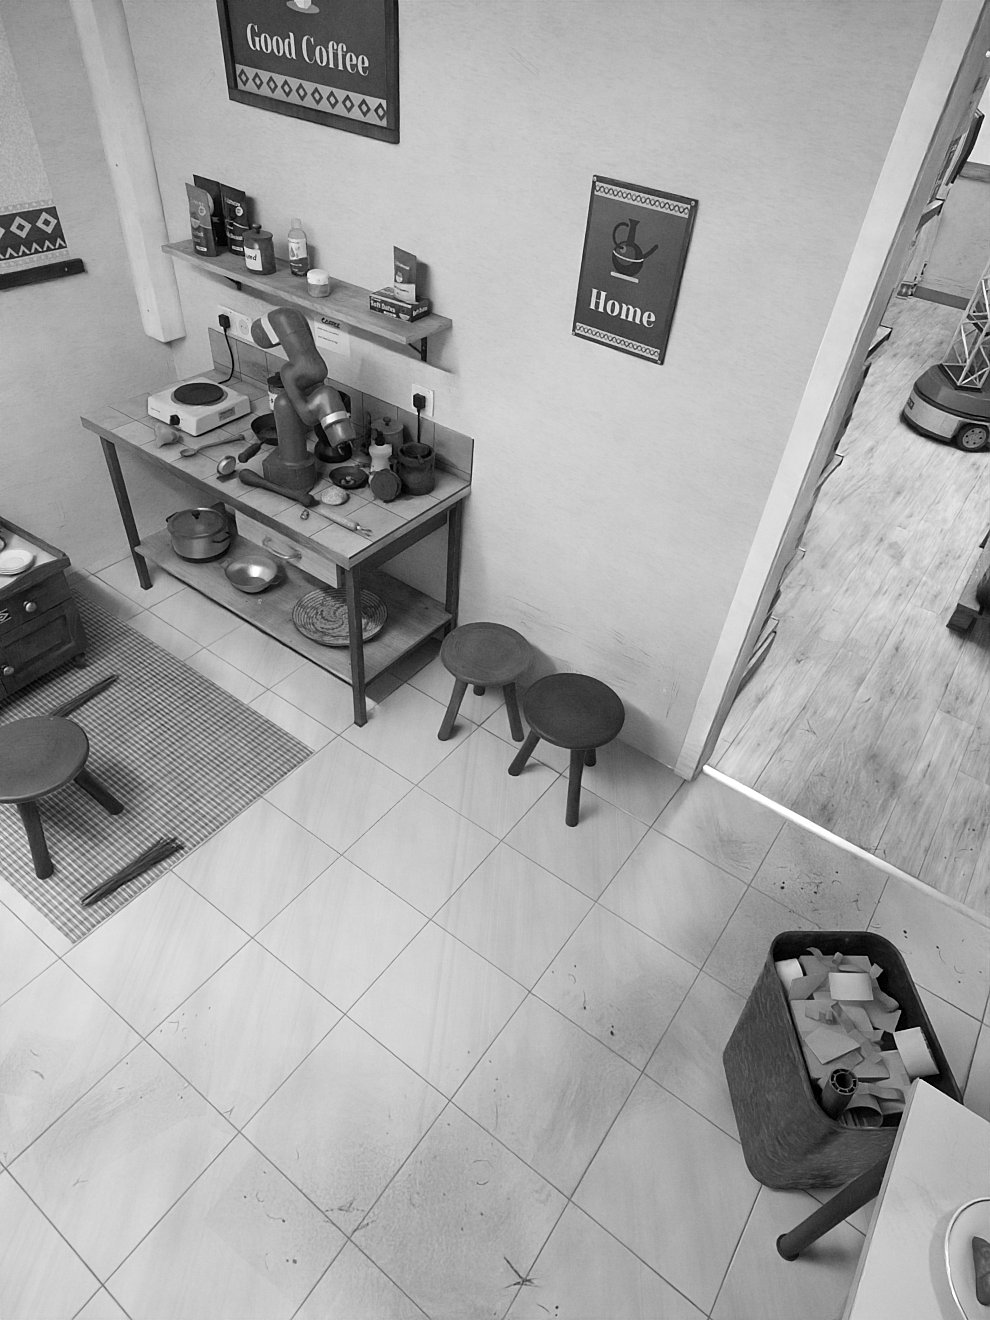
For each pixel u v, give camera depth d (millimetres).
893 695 3057
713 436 1986
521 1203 1741
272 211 2439
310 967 2088
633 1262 1681
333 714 2746
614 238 1858
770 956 1673
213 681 2813
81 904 2154
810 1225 1588
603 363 2058
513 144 1895
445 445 2518
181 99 2419
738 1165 1830
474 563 2735
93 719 2633
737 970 2180
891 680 3120
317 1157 1773
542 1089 1915
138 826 2350
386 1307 1594
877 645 3274
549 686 2419
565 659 2720
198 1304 1576
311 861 2319
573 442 2240
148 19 2336
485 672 2485
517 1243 1688
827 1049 1554
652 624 2417
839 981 1621
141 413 2699
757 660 2974
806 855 2478
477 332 2234
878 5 1396
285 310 2094
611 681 2646
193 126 2446
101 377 2920
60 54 2384
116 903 2168
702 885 2369
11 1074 1845
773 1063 1661
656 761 2712
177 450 2542
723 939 2245
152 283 2801
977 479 4433
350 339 2527
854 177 1540
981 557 3602
